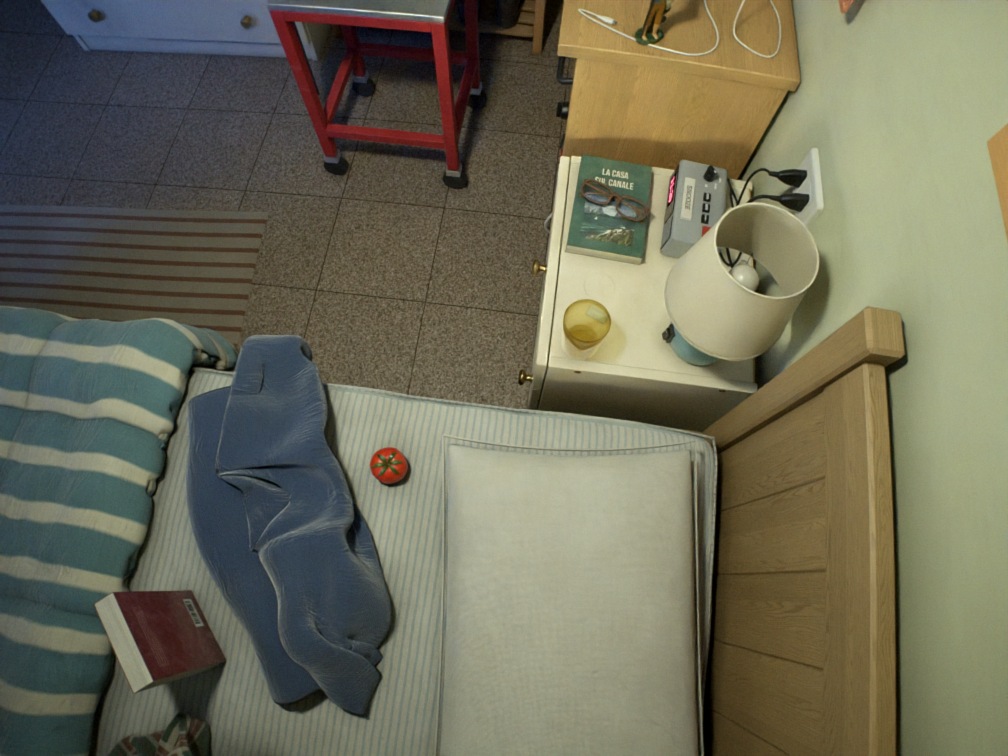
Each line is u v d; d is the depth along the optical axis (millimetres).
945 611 492
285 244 1676
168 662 715
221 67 1887
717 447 1036
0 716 760
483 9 1875
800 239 763
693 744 762
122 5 1698
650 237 1074
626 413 1194
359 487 947
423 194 1734
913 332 595
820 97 868
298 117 1820
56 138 1793
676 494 860
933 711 484
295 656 769
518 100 1852
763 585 794
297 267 1654
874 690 506
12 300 1606
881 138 687
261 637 802
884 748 490
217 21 1737
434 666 869
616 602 784
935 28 591
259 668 861
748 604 833
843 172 780
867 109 724
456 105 1588
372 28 1946
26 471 887
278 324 1600
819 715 595
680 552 826
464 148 1788
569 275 1046
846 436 623
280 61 1896
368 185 1741
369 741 832
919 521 548
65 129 1805
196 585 896
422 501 945
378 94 1852
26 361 940
